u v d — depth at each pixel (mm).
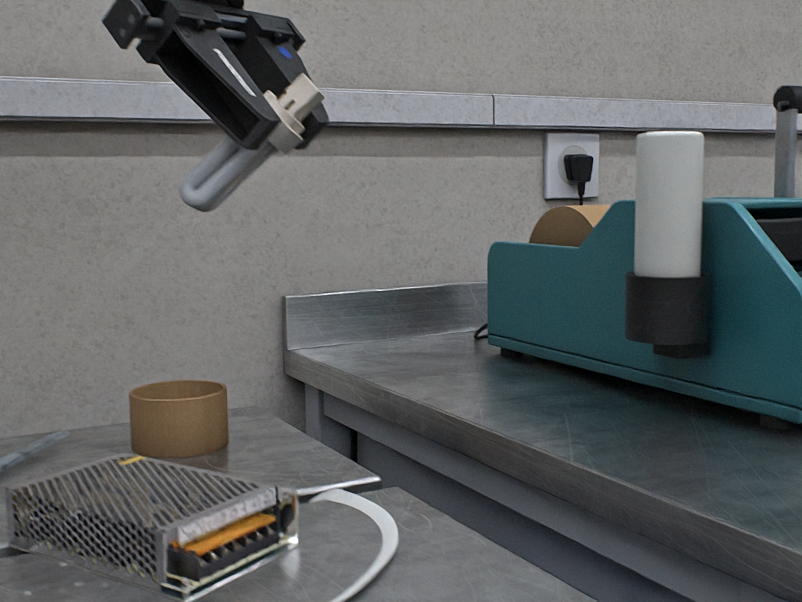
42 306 947
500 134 1181
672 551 587
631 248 823
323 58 1060
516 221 1206
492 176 1182
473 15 1146
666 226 714
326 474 743
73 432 878
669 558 590
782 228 737
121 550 553
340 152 1082
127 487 600
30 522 589
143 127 975
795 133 840
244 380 1055
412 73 1115
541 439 685
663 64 1294
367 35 1083
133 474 674
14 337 937
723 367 742
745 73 1368
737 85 1363
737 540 508
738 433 694
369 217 1108
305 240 1073
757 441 673
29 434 954
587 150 1236
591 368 881
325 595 526
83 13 937
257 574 555
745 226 713
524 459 675
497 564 565
